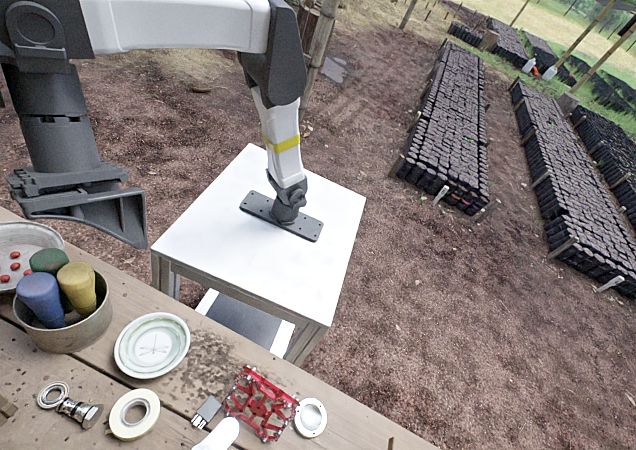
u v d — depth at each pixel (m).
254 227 0.724
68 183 0.334
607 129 5.462
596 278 2.565
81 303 0.434
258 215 0.741
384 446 0.519
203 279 0.635
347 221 0.845
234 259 0.651
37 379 0.432
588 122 5.321
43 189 0.337
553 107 5.207
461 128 3.288
